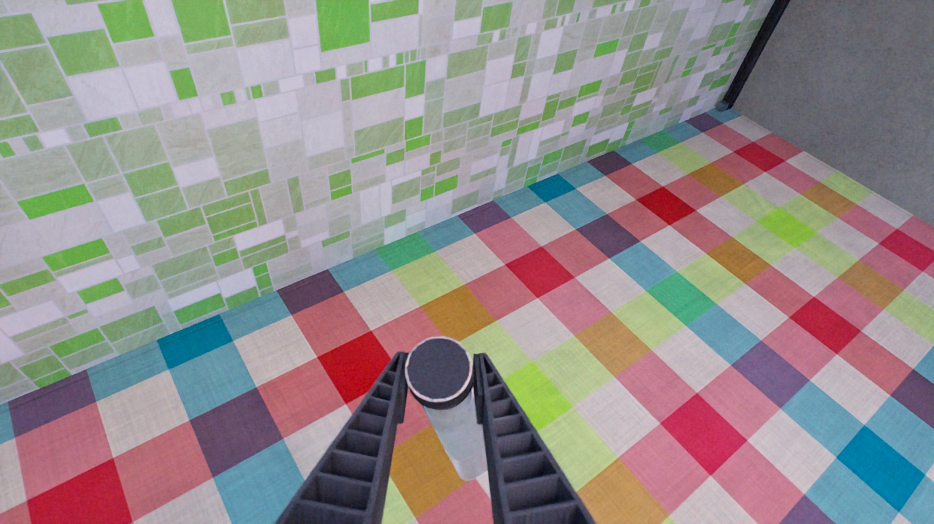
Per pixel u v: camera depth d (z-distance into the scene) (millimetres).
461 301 709
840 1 1431
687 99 1037
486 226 814
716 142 1050
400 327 670
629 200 895
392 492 533
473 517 525
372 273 726
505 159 803
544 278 753
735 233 865
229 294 644
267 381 601
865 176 1546
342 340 648
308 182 602
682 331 714
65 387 571
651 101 956
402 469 550
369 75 556
